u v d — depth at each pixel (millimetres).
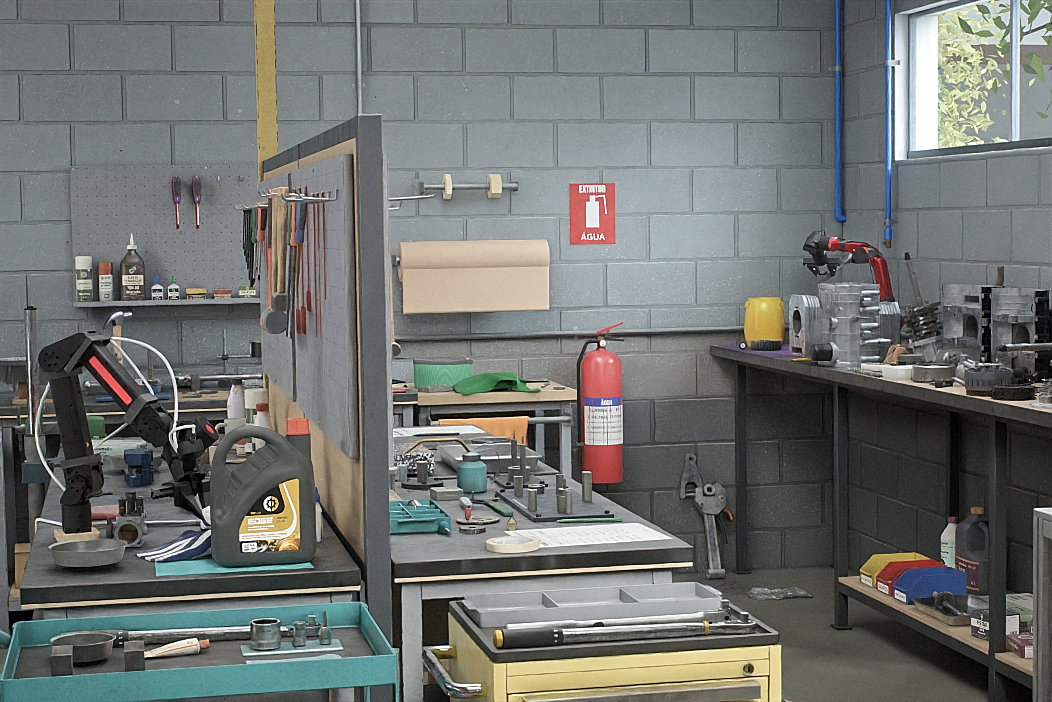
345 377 3542
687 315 8023
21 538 7478
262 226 4877
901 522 7613
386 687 3492
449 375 7483
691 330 7997
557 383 7633
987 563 6531
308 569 3470
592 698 3032
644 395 8005
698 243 8011
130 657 2977
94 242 7444
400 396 7055
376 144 3420
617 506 4183
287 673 2950
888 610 6477
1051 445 6356
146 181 7472
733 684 3098
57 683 2874
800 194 8097
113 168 7441
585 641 3135
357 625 3411
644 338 7986
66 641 3185
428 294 7590
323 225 3835
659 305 7995
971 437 6956
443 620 4149
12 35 7343
